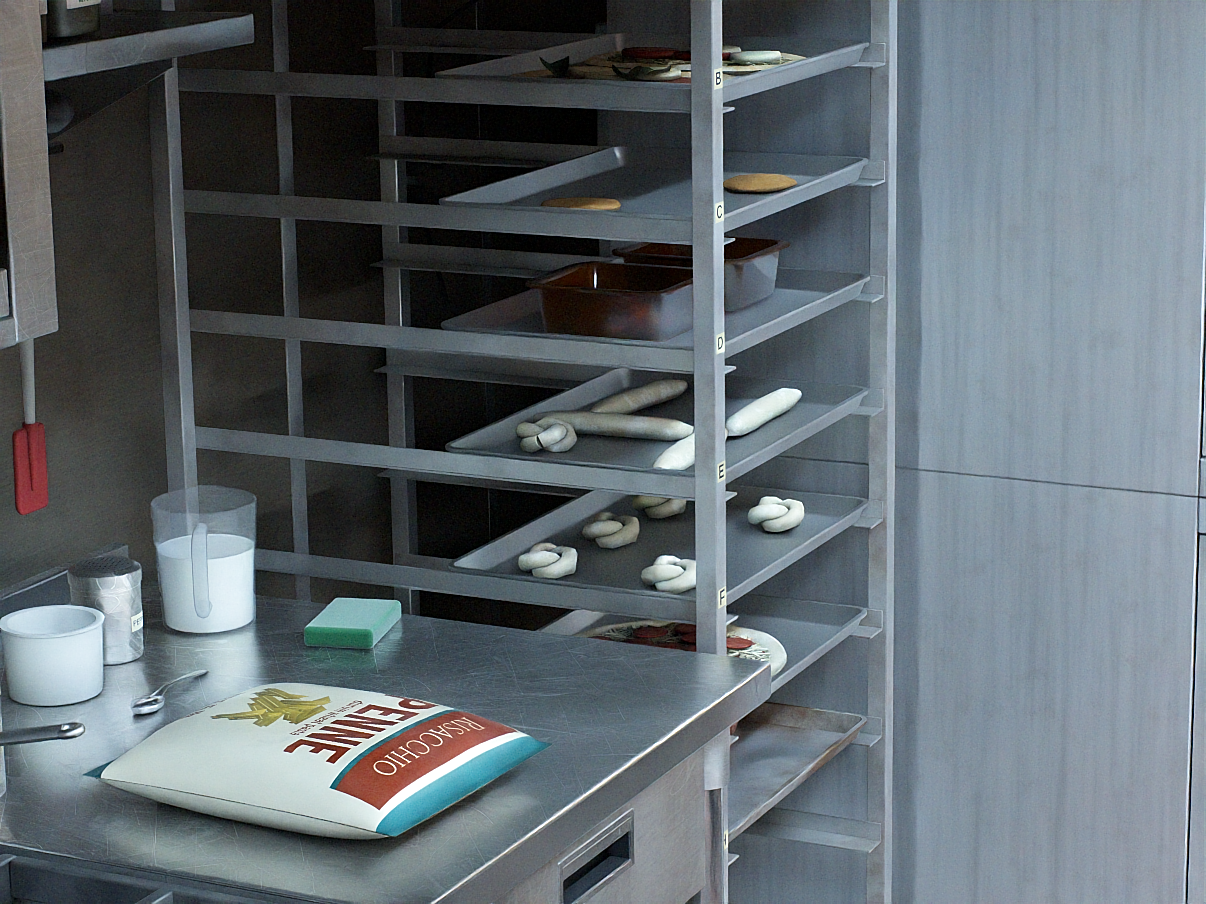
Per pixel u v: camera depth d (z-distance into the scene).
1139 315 3.442
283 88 3.247
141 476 3.521
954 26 3.464
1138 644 3.530
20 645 2.913
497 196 3.316
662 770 2.811
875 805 3.651
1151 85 3.377
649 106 3.059
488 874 2.507
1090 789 3.597
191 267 3.577
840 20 3.524
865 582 3.669
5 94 2.312
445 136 4.106
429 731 2.634
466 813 2.621
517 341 3.187
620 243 3.716
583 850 2.714
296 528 3.638
